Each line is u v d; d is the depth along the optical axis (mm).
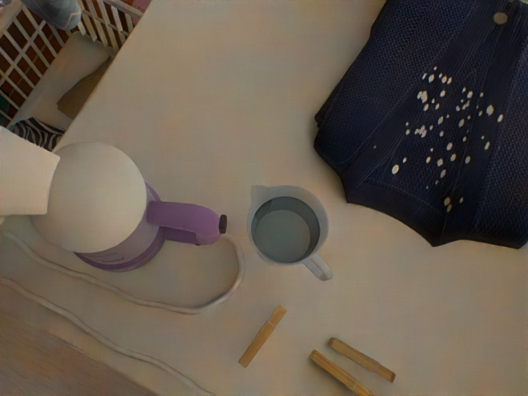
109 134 629
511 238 581
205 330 583
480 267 606
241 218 611
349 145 593
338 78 653
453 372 581
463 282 602
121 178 457
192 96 643
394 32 621
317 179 624
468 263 607
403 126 595
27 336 720
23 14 1394
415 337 587
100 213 447
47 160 446
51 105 1415
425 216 604
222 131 634
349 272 601
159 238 573
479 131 595
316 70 655
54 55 1407
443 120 605
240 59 655
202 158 626
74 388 587
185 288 592
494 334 591
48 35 1463
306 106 644
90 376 682
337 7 674
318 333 585
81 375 662
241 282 591
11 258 595
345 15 672
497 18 624
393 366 580
